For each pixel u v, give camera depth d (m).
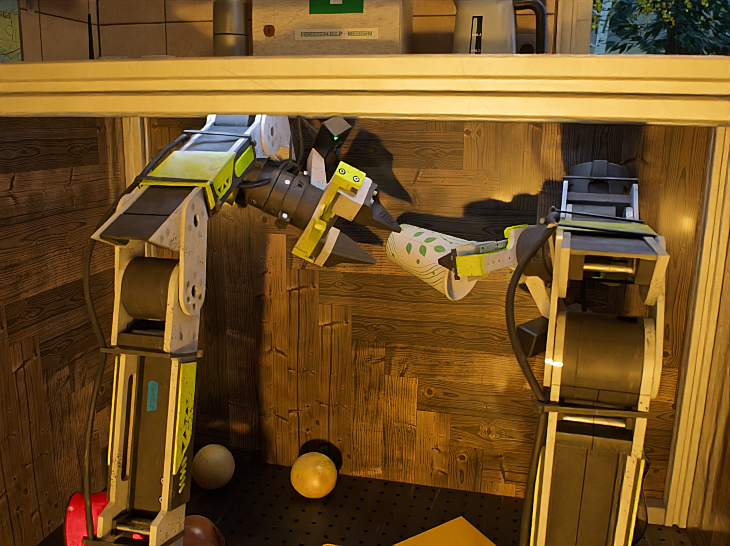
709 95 0.310
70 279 0.913
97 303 0.976
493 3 1.449
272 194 0.803
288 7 1.572
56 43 1.717
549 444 0.431
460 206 0.940
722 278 0.850
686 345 0.897
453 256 0.755
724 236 0.838
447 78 0.333
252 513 0.963
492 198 0.927
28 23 1.613
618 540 0.461
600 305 0.923
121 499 0.617
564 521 0.504
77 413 0.946
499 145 0.909
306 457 1.001
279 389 1.071
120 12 1.856
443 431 1.020
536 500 0.469
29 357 0.844
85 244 0.939
